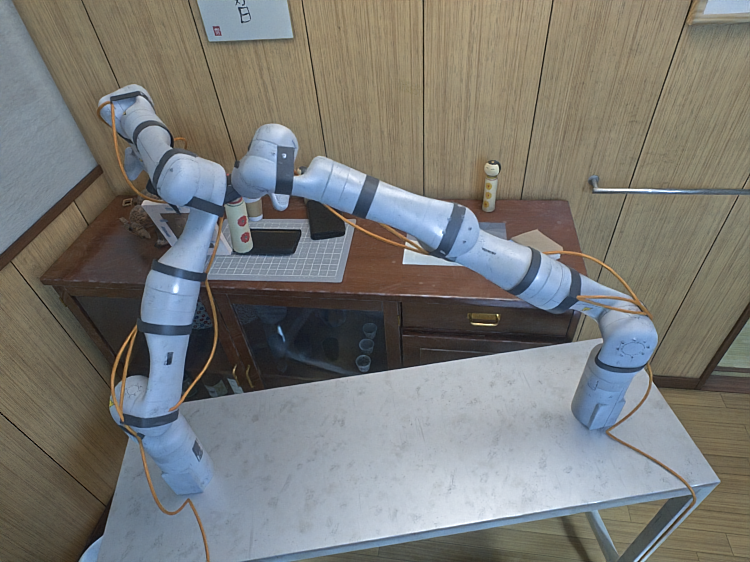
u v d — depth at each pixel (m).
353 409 1.177
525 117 1.387
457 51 1.291
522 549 1.689
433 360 1.459
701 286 1.712
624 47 1.226
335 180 0.741
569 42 1.236
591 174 1.478
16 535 1.464
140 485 1.080
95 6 1.348
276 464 1.090
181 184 0.786
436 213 0.768
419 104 1.406
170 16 1.337
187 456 0.979
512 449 1.069
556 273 0.843
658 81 1.269
